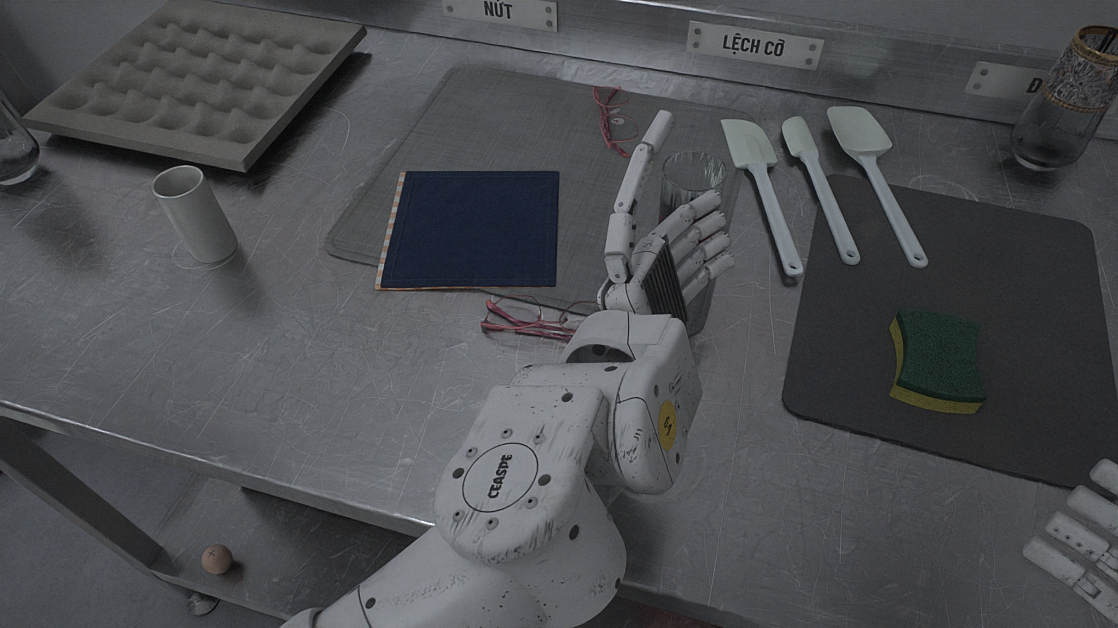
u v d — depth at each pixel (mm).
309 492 581
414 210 776
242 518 1243
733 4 950
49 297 711
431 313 694
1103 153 831
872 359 650
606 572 397
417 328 682
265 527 1232
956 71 835
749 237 753
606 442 408
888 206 764
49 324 690
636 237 751
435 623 359
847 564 539
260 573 1183
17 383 648
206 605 1372
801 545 549
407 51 979
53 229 771
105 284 721
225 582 1175
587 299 699
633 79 933
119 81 904
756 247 744
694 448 601
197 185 678
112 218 780
